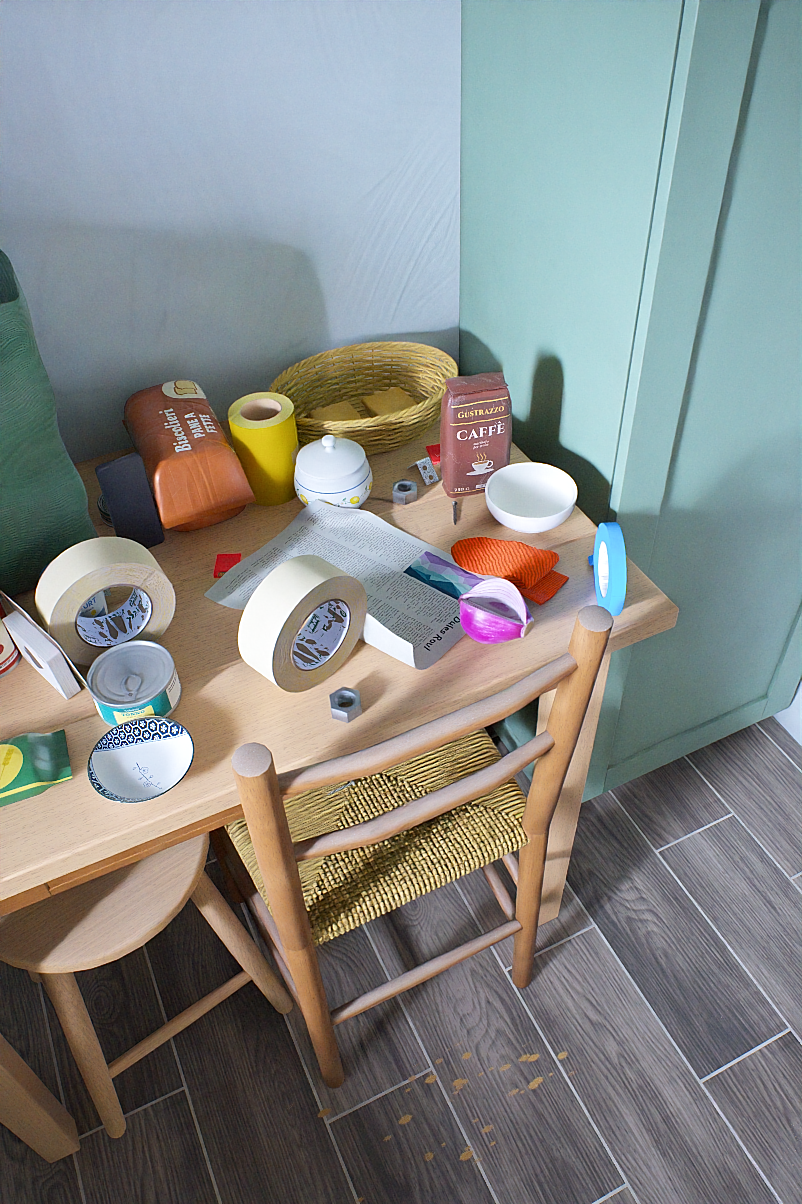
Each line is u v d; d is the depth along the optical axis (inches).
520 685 34.35
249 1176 51.31
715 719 65.82
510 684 37.81
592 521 48.11
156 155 41.60
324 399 52.61
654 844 65.18
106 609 40.39
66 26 37.04
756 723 72.40
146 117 40.47
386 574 42.00
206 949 60.88
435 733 32.98
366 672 37.90
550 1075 54.54
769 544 54.38
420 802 37.29
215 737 35.81
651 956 59.45
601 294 40.77
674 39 31.81
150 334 46.72
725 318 40.82
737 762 69.82
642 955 59.52
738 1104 52.99
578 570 41.77
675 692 60.88
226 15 39.40
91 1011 58.20
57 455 38.43
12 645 38.35
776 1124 52.15
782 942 59.74
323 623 37.78
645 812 67.05
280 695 37.20
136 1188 51.06
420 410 46.84
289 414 43.46
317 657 37.13
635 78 34.23
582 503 48.44
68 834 32.95
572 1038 56.01
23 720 36.75
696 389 42.95
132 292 44.98
